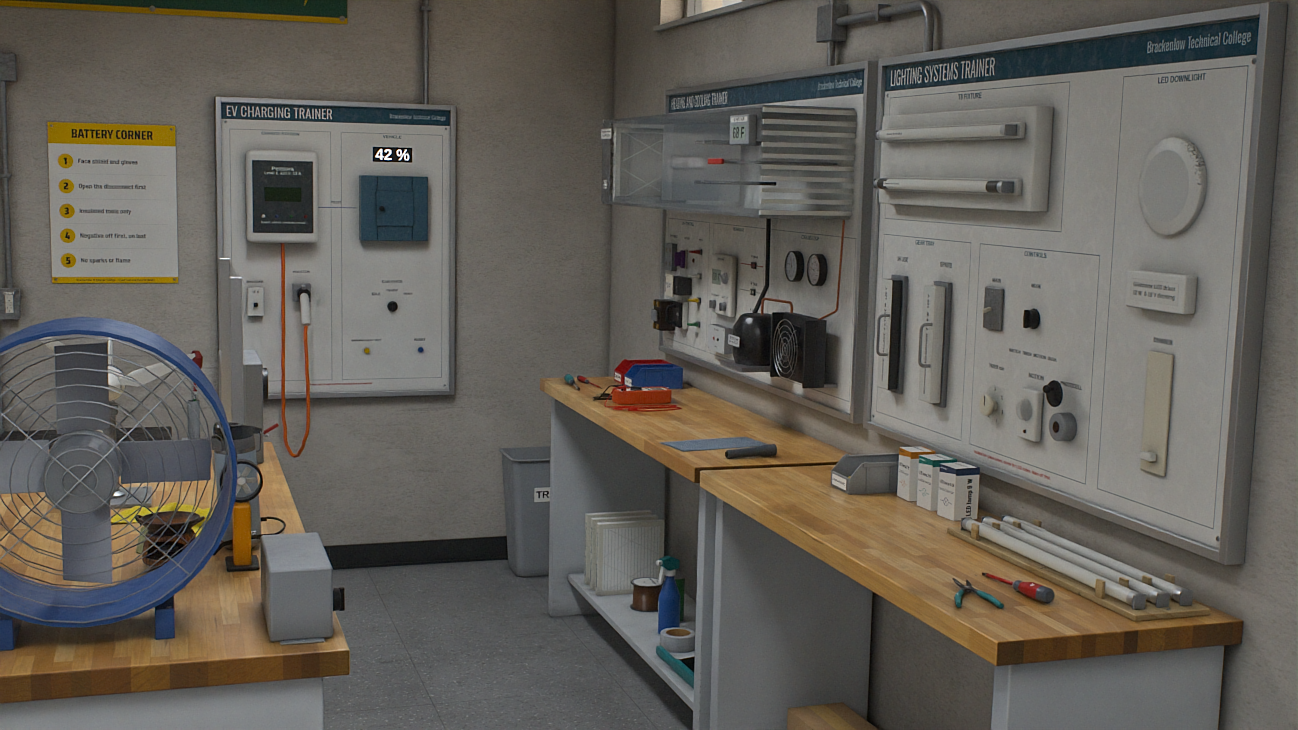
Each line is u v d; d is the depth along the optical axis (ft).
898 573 9.379
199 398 19.197
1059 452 10.112
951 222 11.447
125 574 8.955
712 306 16.162
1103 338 9.610
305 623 7.772
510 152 20.029
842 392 13.365
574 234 20.458
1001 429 10.814
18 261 18.307
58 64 18.150
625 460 18.135
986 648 8.138
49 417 18.661
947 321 11.481
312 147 19.120
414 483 20.227
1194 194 8.650
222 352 11.964
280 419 19.553
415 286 19.773
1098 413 9.678
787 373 13.977
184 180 18.783
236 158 18.848
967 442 11.280
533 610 18.371
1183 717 8.574
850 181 13.049
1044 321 10.255
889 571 9.422
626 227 19.905
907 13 12.266
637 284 19.486
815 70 13.696
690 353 17.255
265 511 10.669
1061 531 10.280
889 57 12.298
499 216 20.099
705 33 16.855
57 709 7.313
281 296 19.063
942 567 9.549
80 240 18.483
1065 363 10.024
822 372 13.400
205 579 8.887
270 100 18.845
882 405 12.617
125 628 7.918
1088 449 9.791
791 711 12.514
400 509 20.215
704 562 12.858
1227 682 8.684
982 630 8.228
